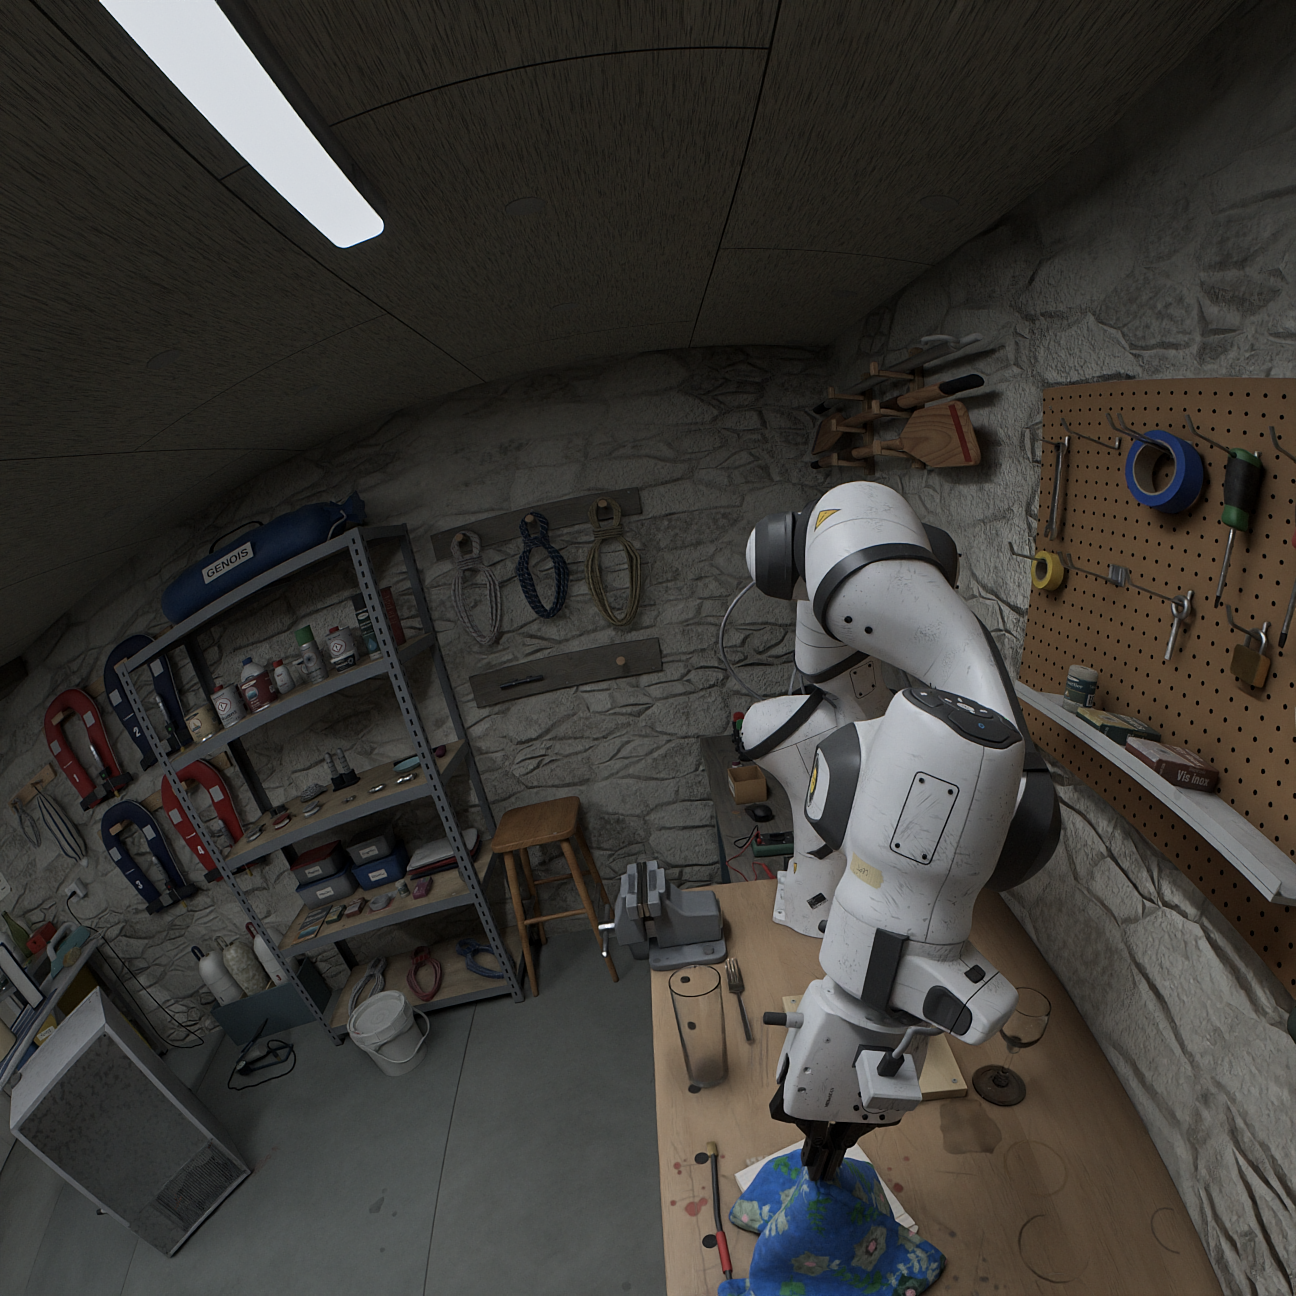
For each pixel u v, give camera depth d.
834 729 0.703
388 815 1.935
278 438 0.445
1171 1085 0.705
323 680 1.200
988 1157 0.763
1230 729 0.401
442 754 1.644
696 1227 0.742
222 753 1.474
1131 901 0.696
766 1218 0.708
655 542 1.256
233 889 1.632
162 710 1.172
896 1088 0.379
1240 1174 0.601
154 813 1.558
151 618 0.881
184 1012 2.429
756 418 0.871
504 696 1.634
